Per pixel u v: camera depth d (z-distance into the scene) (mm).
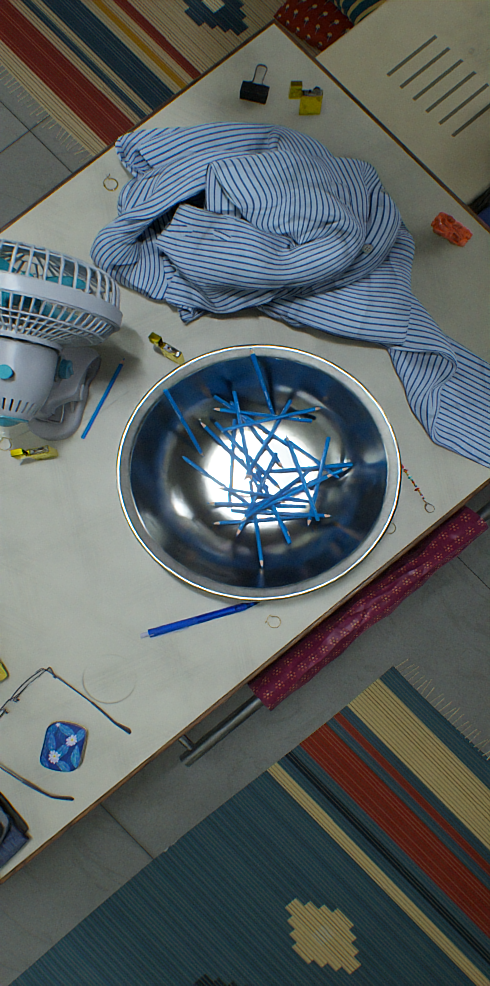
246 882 1672
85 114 1778
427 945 1668
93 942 1660
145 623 977
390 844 1681
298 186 875
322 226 869
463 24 1265
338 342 1003
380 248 934
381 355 1003
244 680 974
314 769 1689
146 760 966
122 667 973
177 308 978
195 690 972
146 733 968
